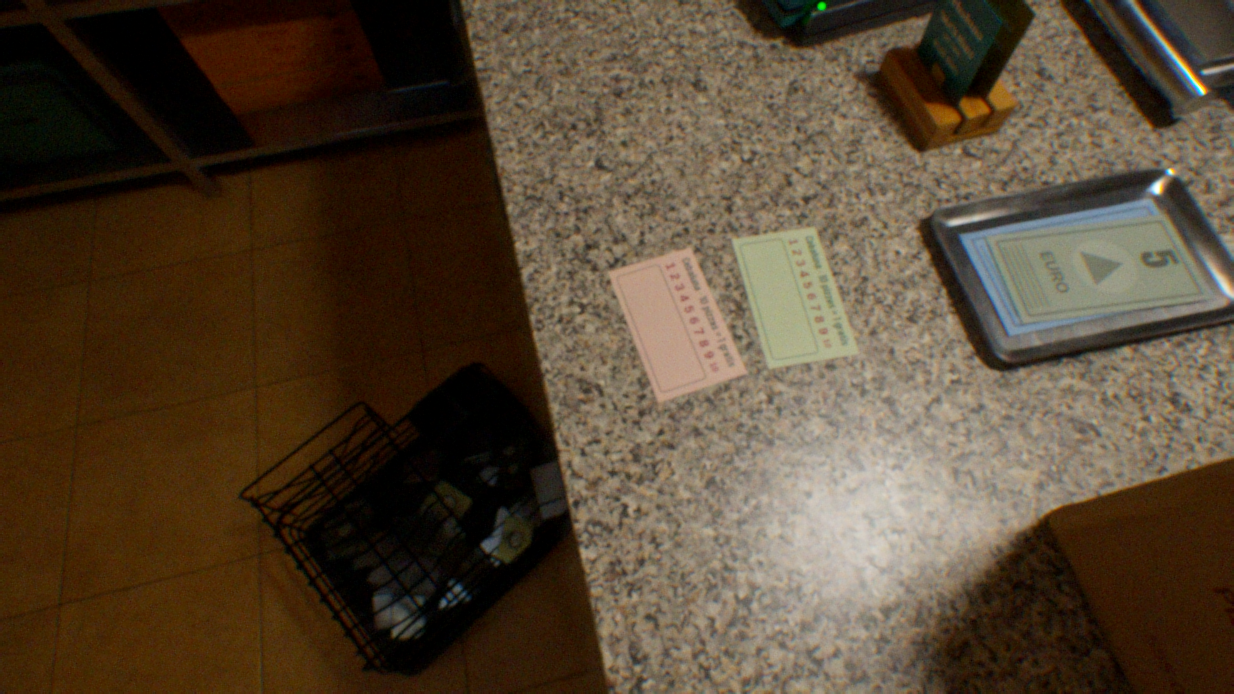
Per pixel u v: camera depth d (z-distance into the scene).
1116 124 0.464
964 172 0.445
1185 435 0.372
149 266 1.460
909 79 0.445
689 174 0.442
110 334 1.392
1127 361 0.390
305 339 1.393
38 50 1.275
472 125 1.636
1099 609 0.326
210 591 1.189
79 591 1.187
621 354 0.388
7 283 1.439
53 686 1.126
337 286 1.446
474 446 1.252
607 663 0.321
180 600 1.183
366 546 1.172
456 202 1.541
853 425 0.372
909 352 0.391
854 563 0.341
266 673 1.137
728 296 0.405
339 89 1.487
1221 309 0.401
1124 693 0.319
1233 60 0.446
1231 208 0.435
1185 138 0.459
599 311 0.399
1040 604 0.334
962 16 0.400
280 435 1.308
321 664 1.143
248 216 1.517
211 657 1.146
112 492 1.259
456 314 1.421
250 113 1.474
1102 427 0.373
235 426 1.314
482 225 1.516
